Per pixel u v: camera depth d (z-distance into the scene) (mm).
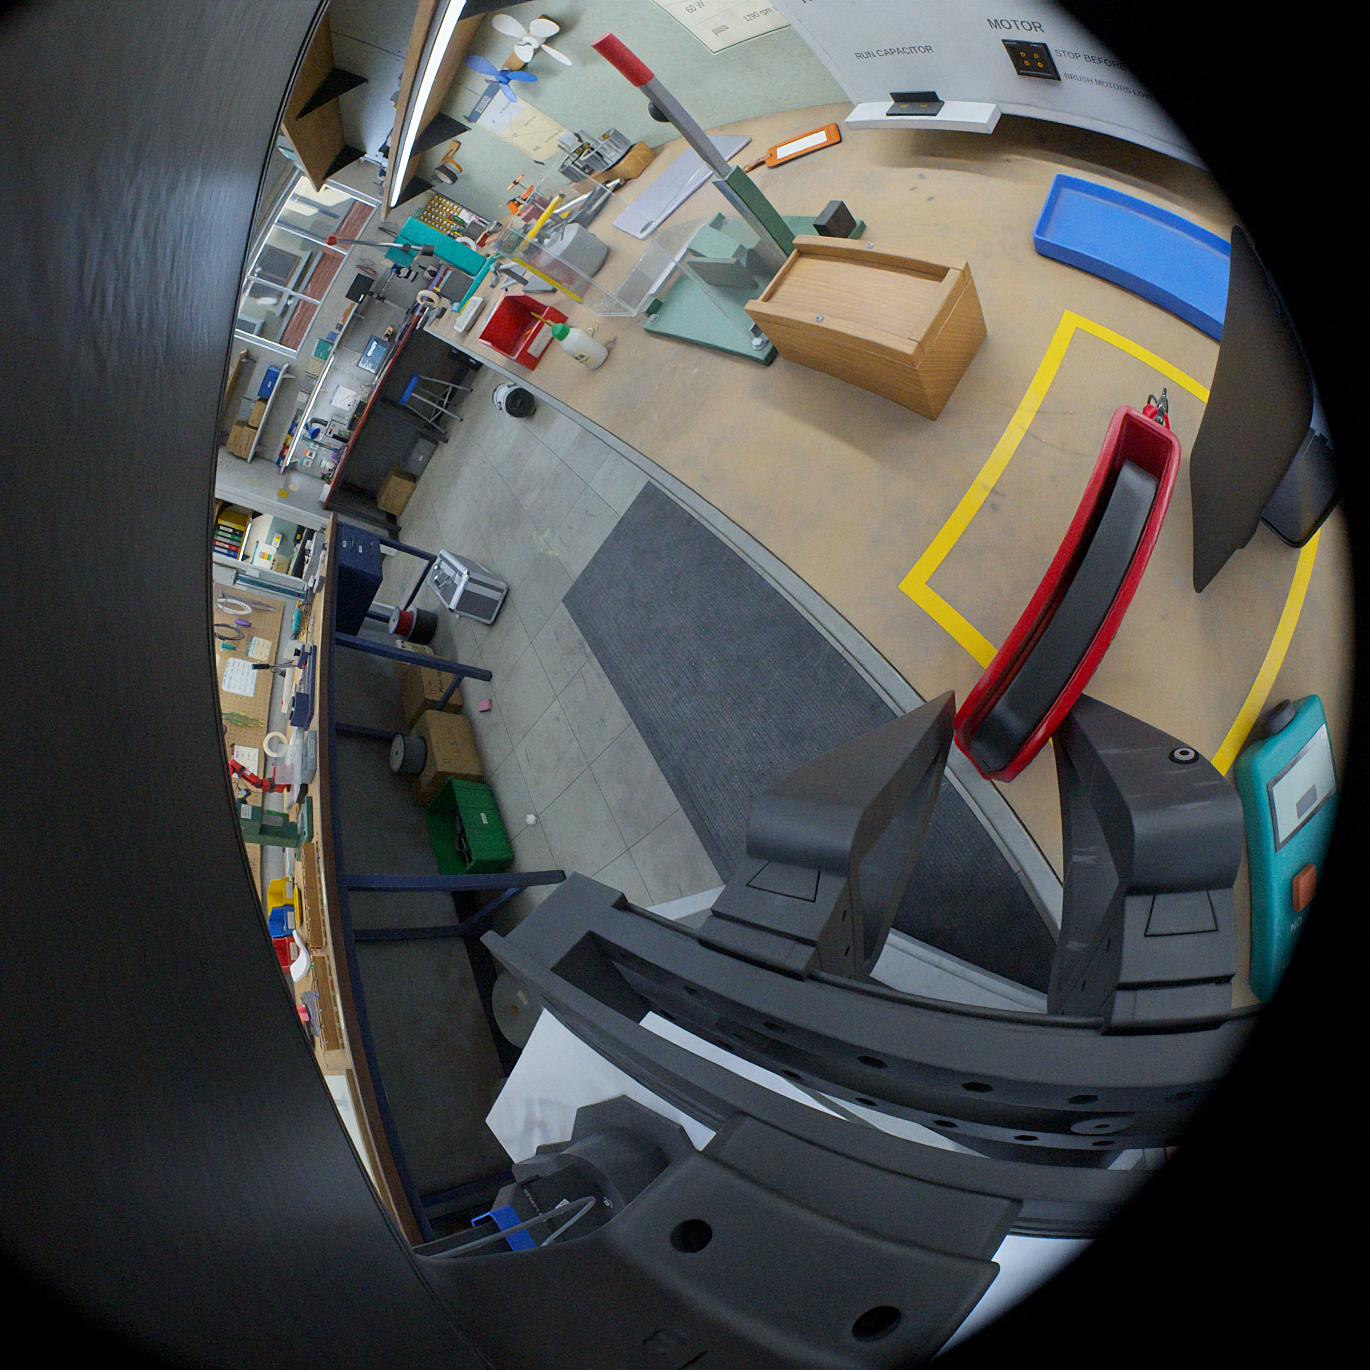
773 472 301
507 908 1685
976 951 491
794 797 66
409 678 2485
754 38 196
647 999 75
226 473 3325
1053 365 124
